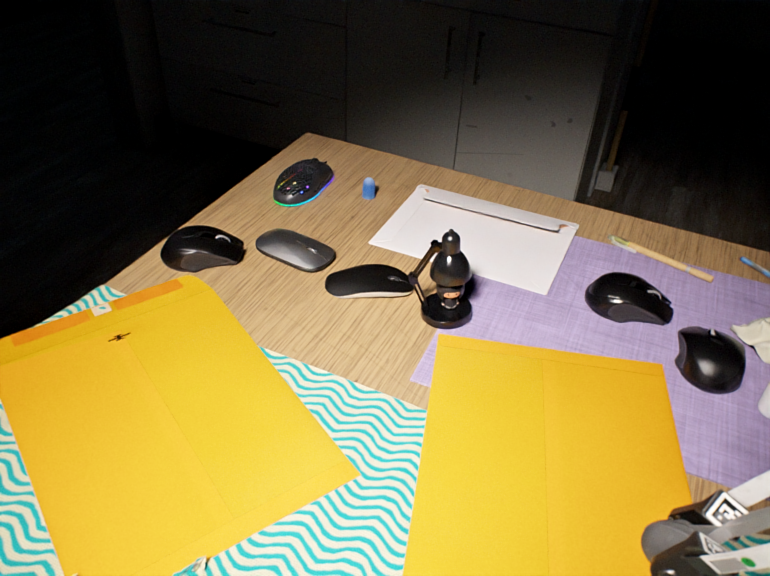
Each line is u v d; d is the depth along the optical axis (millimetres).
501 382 735
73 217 2313
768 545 332
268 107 2505
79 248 2177
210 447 654
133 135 2680
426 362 762
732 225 2437
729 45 3633
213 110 2629
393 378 744
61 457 640
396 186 1067
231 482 625
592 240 966
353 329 804
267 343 779
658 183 2657
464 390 725
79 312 805
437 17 2041
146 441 656
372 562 575
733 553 350
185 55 2540
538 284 876
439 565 571
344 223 980
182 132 2822
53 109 2961
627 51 2219
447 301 813
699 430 700
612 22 1839
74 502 603
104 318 799
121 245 2198
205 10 2391
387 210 1012
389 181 1079
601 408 711
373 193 1030
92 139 2759
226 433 668
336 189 1053
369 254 923
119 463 636
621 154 2837
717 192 2619
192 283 857
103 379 718
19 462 639
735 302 868
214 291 846
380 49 2180
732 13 3547
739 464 668
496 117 2136
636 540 594
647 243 970
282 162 1114
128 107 2606
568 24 1890
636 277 849
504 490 628
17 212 2324
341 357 766
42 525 590
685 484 645
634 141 2938
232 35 2399
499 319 824
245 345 770
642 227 1002
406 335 799
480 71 2076
